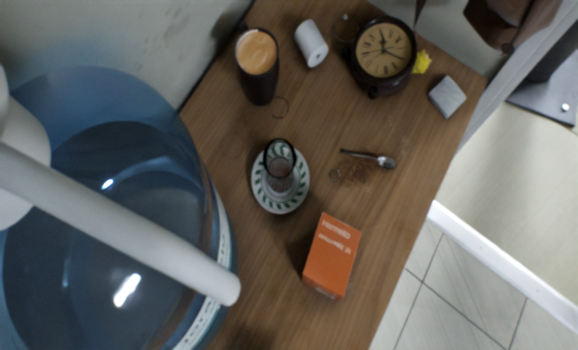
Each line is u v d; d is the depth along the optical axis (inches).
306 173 27.70
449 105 29.34
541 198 57.88
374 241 26.85
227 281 7.33
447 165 28.46
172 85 28.57
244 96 30.33
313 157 28.75
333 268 23.60
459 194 58.17
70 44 19.18
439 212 57.24
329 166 28.53
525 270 54.72
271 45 26.77
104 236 6.70
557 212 57.24
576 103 61.87
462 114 29.67
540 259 55.26
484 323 52.80
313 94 30.33
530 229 56.53
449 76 30.66
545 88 62.73
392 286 25.96
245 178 28.31
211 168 28.56
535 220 56.91
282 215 27.45
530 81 63.13
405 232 27.03
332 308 25.57
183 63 28.58
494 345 51.97
